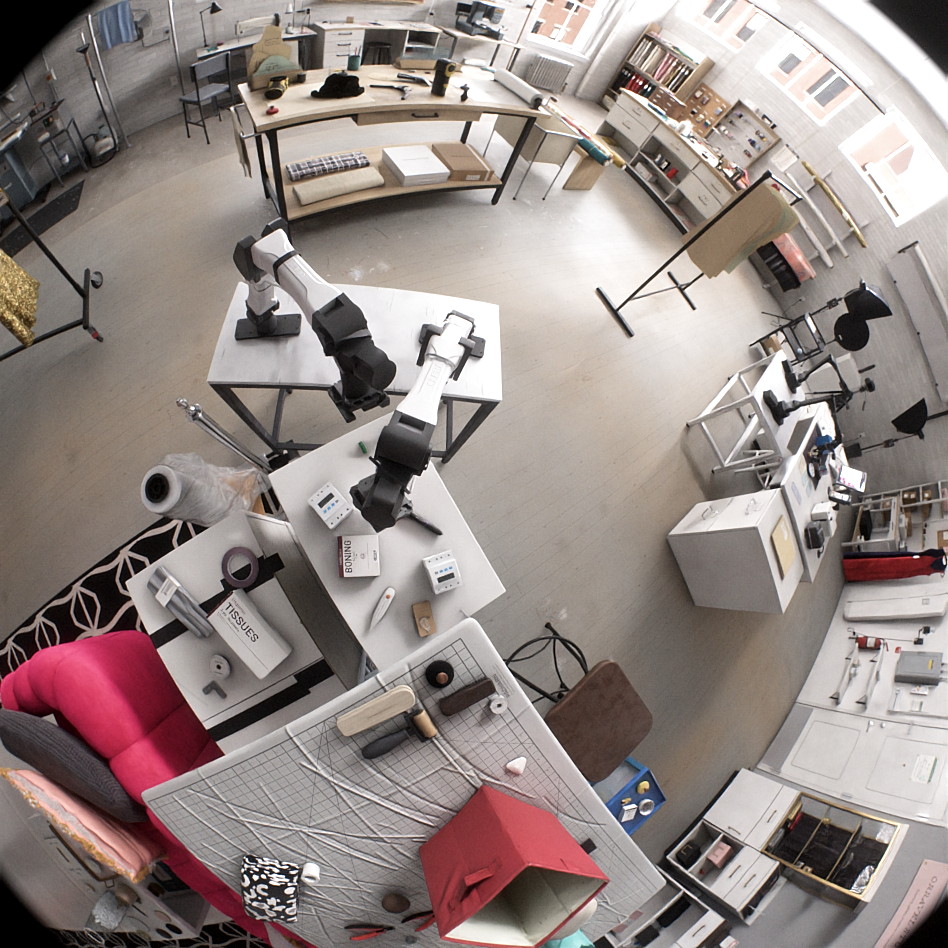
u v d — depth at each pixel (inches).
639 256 105.66
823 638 111.74
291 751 21.22
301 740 21.75
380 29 66.03
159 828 19.18
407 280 73.39
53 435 40.14
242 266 17.96
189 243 56.86
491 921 15.15
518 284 83.27
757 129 95.38
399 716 24.74
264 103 32.40
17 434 35.07
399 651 31.19
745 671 87.49
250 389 58.48
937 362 75.74
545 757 27.61
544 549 71.77
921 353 85.31
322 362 33.07
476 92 49.42
